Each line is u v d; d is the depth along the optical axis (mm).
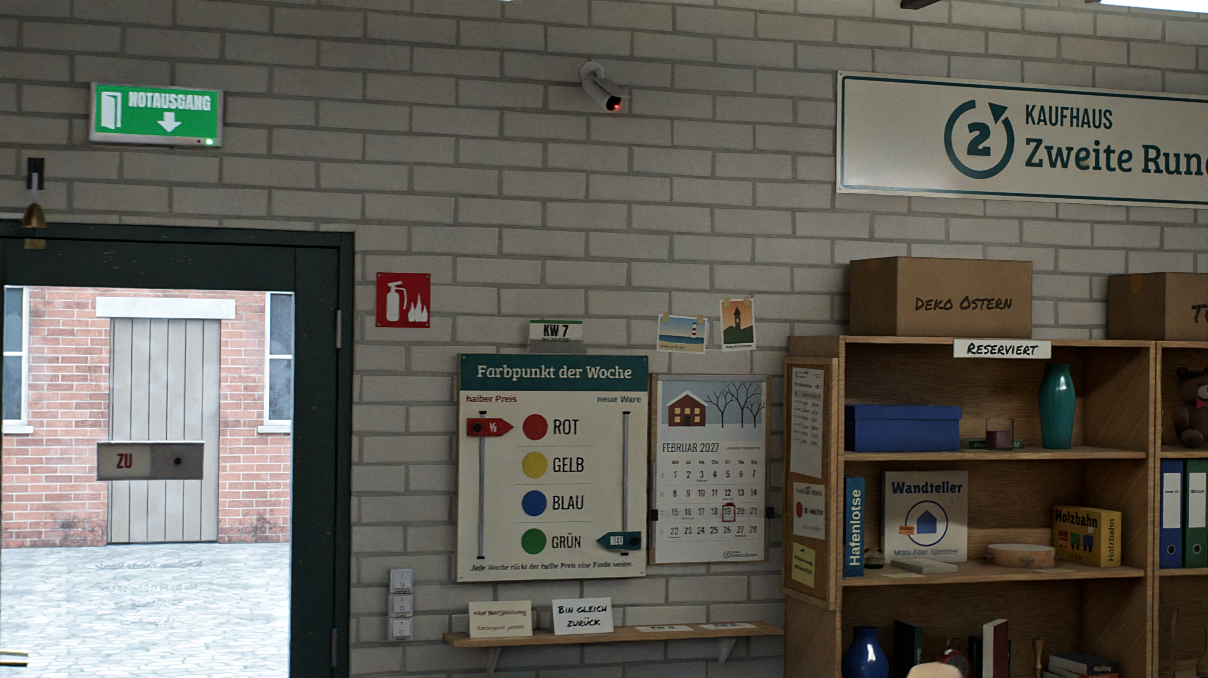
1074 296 5255
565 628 4650
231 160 4478
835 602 4620
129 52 4399
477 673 4681
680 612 4860
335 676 4572
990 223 5165
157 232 4432
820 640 4708
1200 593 5364
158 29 4424
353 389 4576
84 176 4367
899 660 4980
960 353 4727
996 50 5172
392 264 4608
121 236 4404
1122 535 5033
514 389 4675
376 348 4596
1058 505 5186
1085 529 5035
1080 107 5251
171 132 4382
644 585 4827
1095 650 5156
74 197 4360
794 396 4864
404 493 4621
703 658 4884
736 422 4897
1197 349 5361
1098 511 5002
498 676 4699
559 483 4714
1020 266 4847
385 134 4605
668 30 4851
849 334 4954
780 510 4955
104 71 4383
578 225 4768
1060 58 5241
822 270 4995
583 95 4774
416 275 4625
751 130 4926
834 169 5007
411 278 4620
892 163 5056
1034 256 5211
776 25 4950
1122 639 5026
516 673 4714
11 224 4323
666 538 4832
